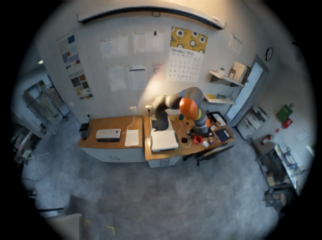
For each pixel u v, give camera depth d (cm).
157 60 68.4
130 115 117.1
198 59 70.3
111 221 53.3
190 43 56.9
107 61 57.1
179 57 68.1
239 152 154.4
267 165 102.4
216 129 113.3
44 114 85.8
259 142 149.1
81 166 105.7
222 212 66.5
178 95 56.9
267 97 115.3
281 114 72.8
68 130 157.8
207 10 27.5
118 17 28.9
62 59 31.3
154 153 84.0
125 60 61.9
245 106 156.2
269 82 89.9
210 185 109.5
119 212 69.0
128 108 106.9
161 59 68.2
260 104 144.4
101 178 103.5
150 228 57.2
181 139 97.3
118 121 106.5
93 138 82.3
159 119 93.7
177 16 35.8
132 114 116.3
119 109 104.9
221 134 104.9
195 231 50.5
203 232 46.5
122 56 58.1
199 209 79.8
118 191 95.3
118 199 85.2
